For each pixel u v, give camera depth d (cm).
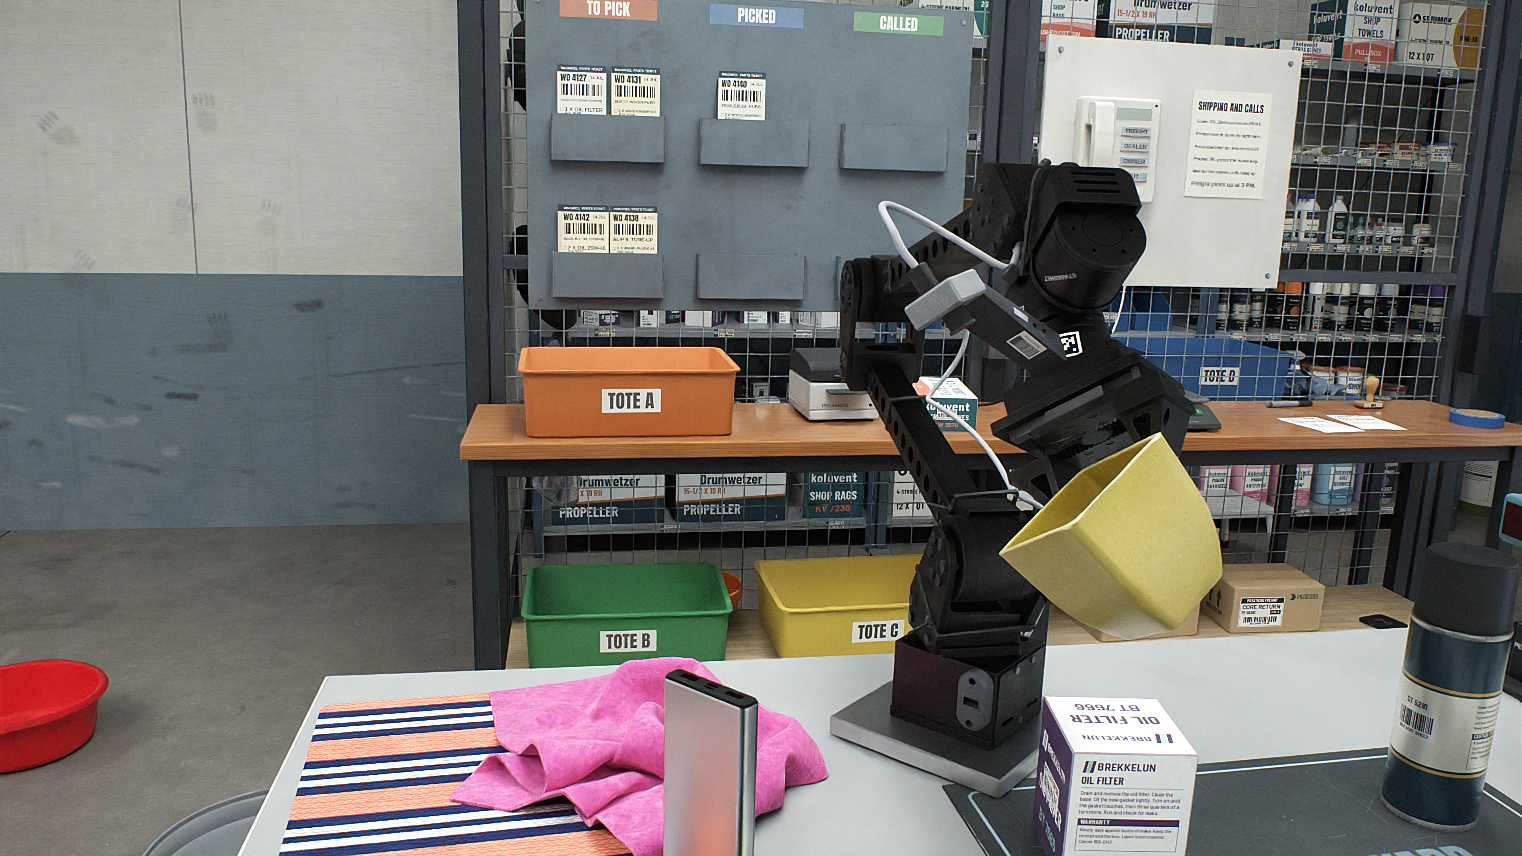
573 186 234.8
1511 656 106.8
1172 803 71.8
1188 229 258.3
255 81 406.1
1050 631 248.0
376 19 408.5
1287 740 94.7
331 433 436.8
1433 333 458.7
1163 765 71.2
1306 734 95.9
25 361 412.5
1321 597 249.5
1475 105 267.7
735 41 233.9
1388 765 83.8
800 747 85.4
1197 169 255.3
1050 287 70.1
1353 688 105.2
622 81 230.6
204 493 433.5
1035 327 68.8
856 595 255.5
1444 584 78.4
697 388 210.8
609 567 244.8
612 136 231.5
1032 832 79.7
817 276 247.3
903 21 238.7
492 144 231.0
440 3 410.9
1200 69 250.7
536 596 242.7
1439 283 274.1
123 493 428.4
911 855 77.1
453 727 92.8
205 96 404.3
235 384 426.9
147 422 424.4
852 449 213.8
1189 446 225.5
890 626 227.6
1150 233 256.9
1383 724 97.9
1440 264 501.6
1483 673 77.8
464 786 83.3
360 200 420.9
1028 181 76.7
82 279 410.0
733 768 67.2
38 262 406.5
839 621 225.1
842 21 236.6
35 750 253.1
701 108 235.7
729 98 235.0
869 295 114.8
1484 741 79.2
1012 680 88.6
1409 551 277.6
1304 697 103.1
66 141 399.7
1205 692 103.8
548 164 233.0
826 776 86.7
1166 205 256.1
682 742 69.7
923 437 103.0
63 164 401.1
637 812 76.8
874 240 247.7
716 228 241.5
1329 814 82.7
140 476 428.2
